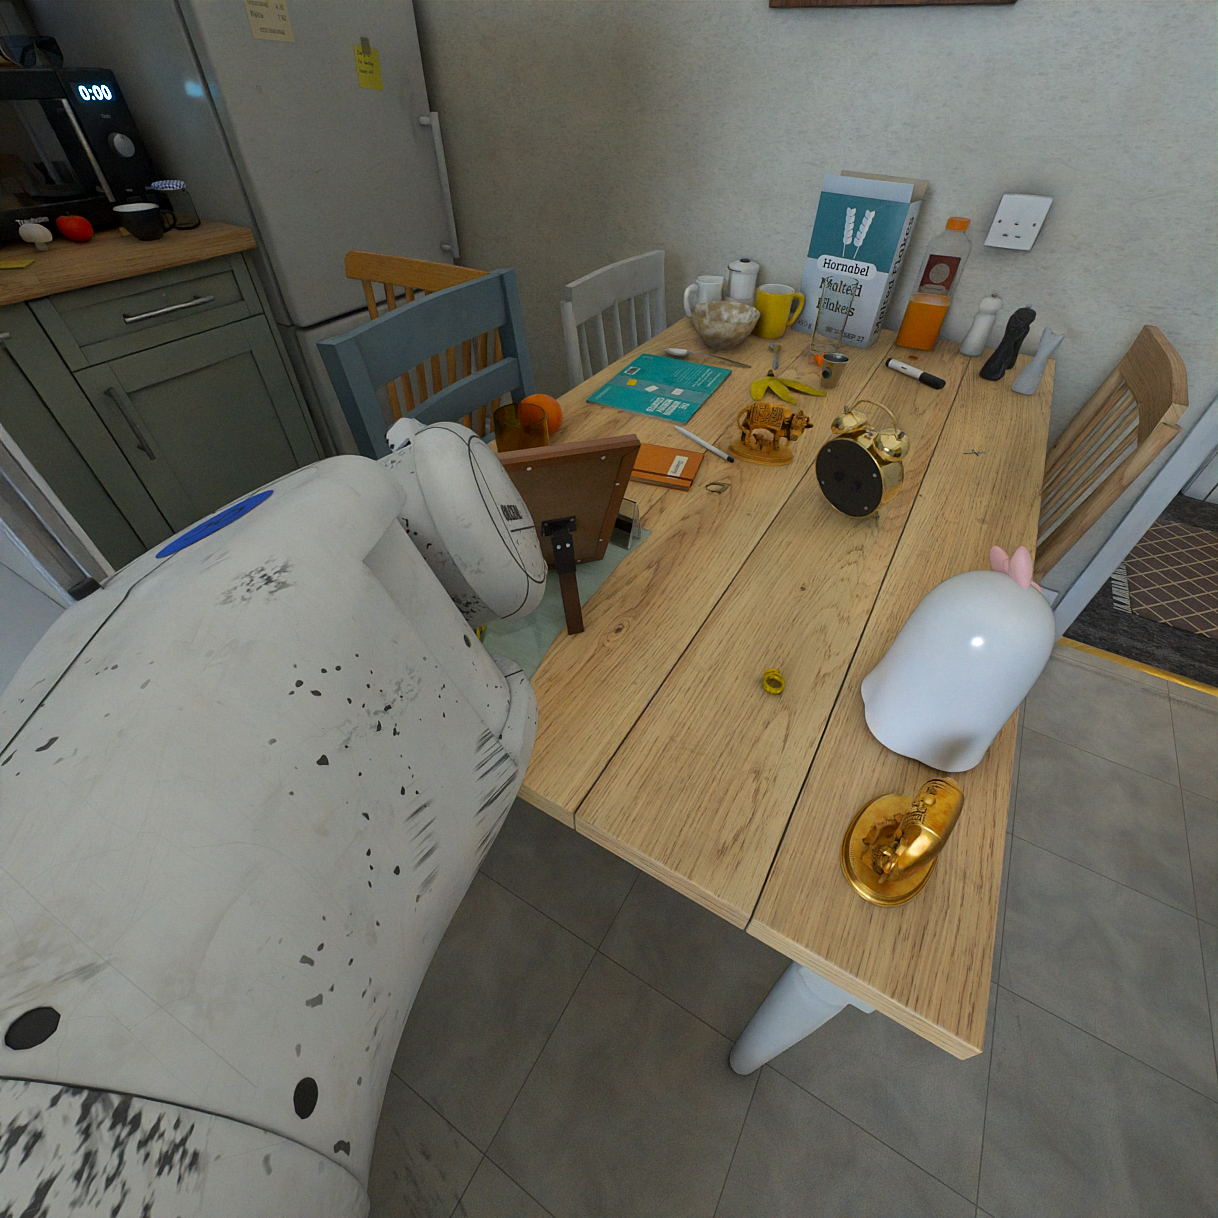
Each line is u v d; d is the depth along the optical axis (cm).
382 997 8.9
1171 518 212.9
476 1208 84.3
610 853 121.9
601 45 133.6
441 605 15.6
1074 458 108.5
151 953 6.6
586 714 56.3
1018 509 82.5
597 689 58.5
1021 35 101.2
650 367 116.6
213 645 9.4
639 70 132.7
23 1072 5.4
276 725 9.1
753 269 134.2
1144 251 109.2
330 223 147.5
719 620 65.8
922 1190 86.1
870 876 44.4
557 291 177.1
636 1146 89.3
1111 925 112.7
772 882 45.0
